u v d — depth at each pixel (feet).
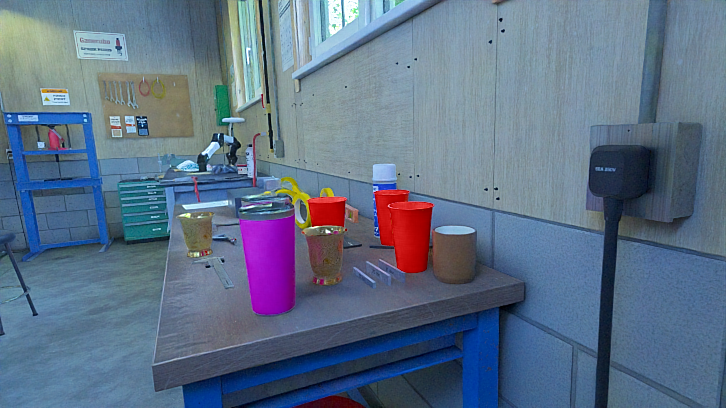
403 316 2.171
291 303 2.177
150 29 16.348
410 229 2.611
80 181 14.977
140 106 16.507
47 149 15.600
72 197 16.123
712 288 1.630
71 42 15.430
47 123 14.281
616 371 2.039
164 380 1.734
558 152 2.213
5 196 15.319
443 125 3.145
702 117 1.602
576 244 2.169
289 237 2.101
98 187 15.243
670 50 1.680
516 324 2.641
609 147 1.664
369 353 2.251
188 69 17.069
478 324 2.525
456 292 2.352
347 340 2.057
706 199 1.616
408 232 2.620
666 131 1.564
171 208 8.808
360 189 4.799
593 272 2.095
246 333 1.949
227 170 10.830
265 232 2.021
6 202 15.354
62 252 15.083
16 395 6.489
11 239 8.842
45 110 15.411
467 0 2.757
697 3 1.584
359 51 4.430
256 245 2.039
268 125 8.781
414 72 3.451
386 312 2.127
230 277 2.759
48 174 15.723
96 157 15.276
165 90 16.668
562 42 2.127
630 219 1.894
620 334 1.998
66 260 13.999
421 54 3.328
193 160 17.634
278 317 2.109
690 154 1.586
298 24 6.473
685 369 1.752
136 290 10.845
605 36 1.918
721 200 1.573
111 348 7.814
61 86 15.496
